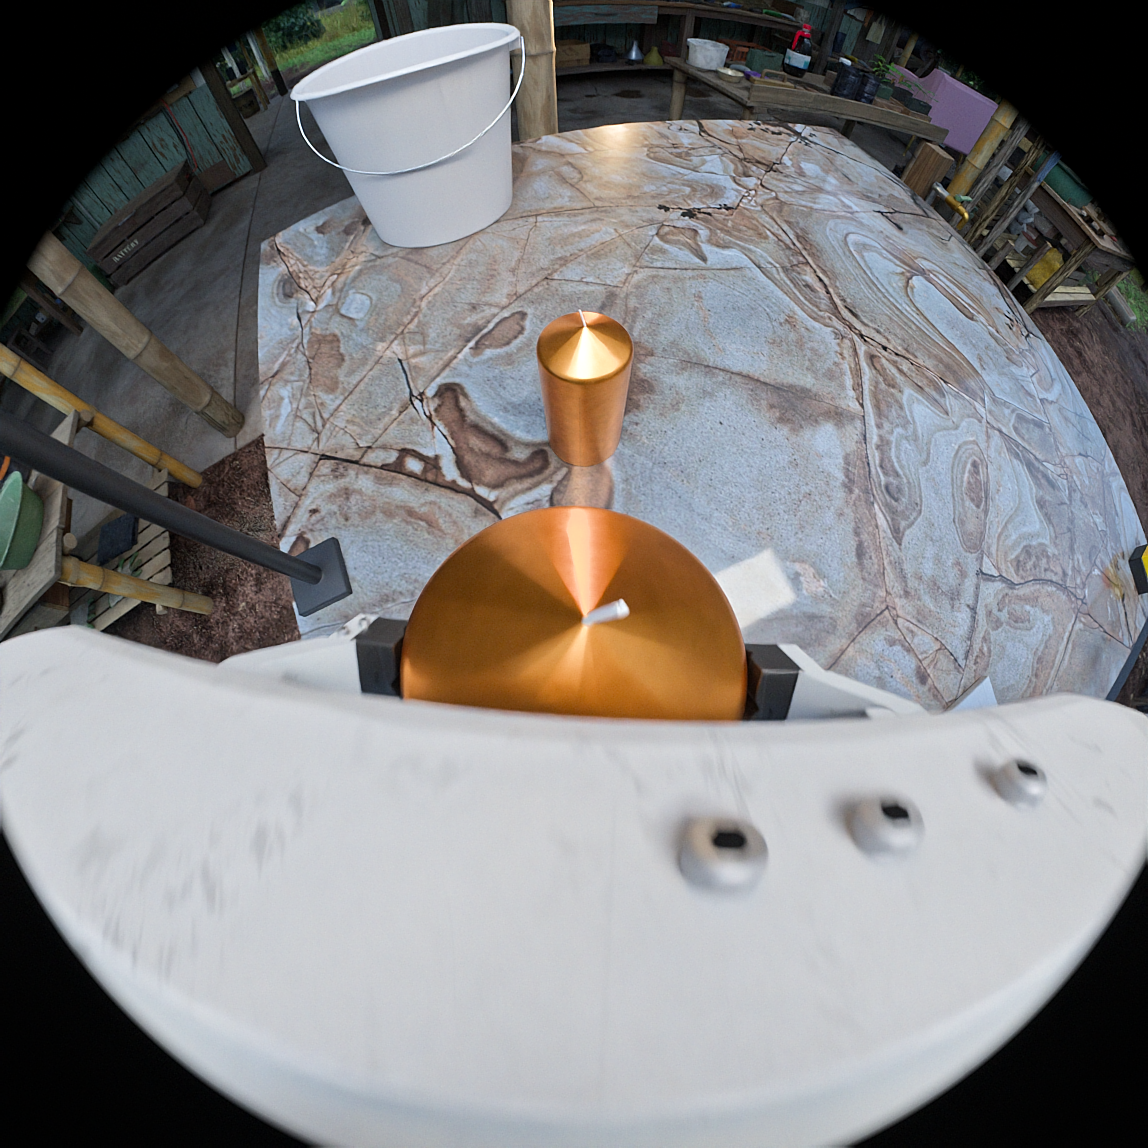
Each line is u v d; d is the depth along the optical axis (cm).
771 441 41.4
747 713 8.4
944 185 160.3
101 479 13.6
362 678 7.9
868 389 43.3
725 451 41.1
